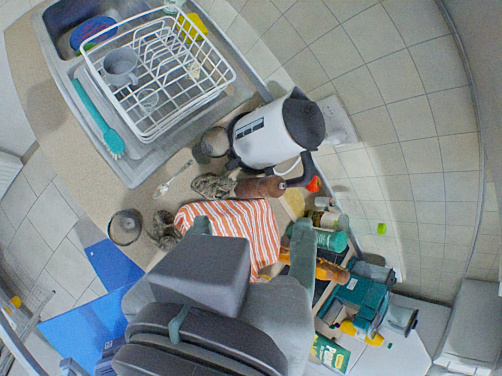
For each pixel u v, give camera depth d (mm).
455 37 128
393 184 463
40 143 234
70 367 136
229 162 452
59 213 799
